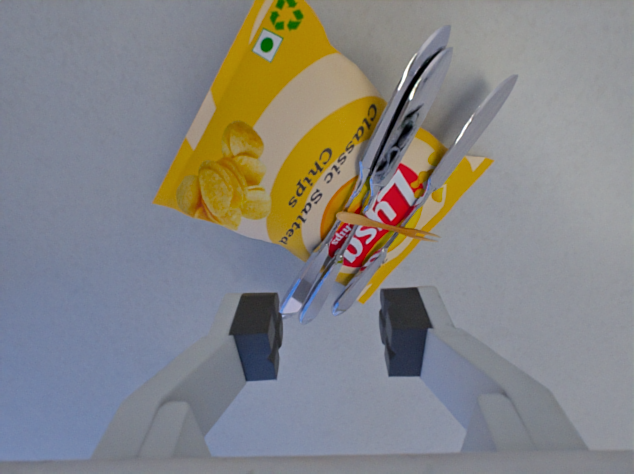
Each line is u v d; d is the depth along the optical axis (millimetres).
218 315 82
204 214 161
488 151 190
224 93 146
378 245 200
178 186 164
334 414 283
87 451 317
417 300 82
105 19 172
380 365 259
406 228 190
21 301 248
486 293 228
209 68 179
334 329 246
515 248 214
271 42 135
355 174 158
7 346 267
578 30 165
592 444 284
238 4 167
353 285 201
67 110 191
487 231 210
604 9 161
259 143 145
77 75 183
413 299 83
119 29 174
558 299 228
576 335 239
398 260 218
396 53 173
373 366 259
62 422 302
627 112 179
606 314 231
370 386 268
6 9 172
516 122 184
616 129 183
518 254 216
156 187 208
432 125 186
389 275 226
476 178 195
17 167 206
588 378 255
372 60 174
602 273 219
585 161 190
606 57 169
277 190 153
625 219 203
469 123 164
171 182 165
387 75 177
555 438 51
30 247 229
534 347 245
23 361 273
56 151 201
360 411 280
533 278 222
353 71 142
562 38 167
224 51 176
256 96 141
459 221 208
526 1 161
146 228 219
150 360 267
